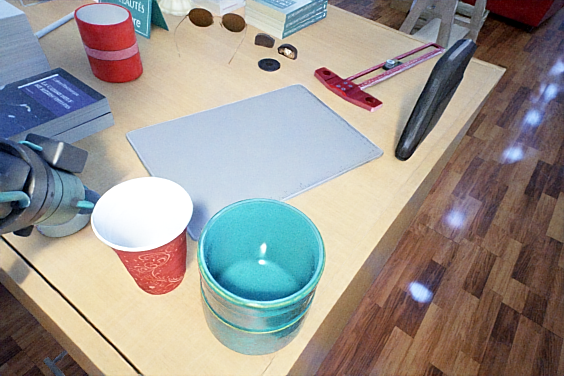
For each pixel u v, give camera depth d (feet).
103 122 1.754
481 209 5.401
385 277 4.444
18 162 0.823
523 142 6.632
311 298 1.040
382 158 1.849
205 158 1.690
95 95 1.713
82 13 1.927
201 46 2.429
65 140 1.657
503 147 6.478
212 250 1.095
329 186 1.674
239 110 1.973
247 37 2.589
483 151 6.348
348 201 1.623
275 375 1.109
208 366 1.108
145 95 1.997
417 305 4.244
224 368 1.108
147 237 1.255
